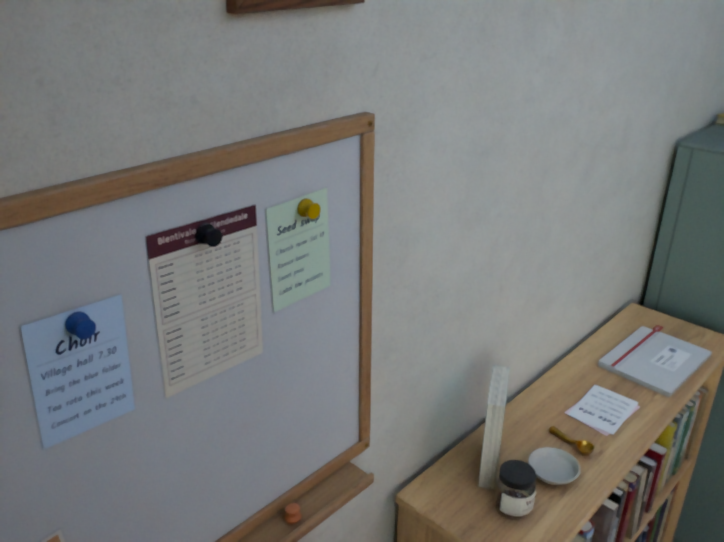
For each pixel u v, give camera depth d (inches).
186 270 30.33
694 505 85.42
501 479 47.96
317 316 38.06
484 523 48.25
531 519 48.61
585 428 57.70
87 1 24.16
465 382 55.23
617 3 53.97
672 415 59.44
